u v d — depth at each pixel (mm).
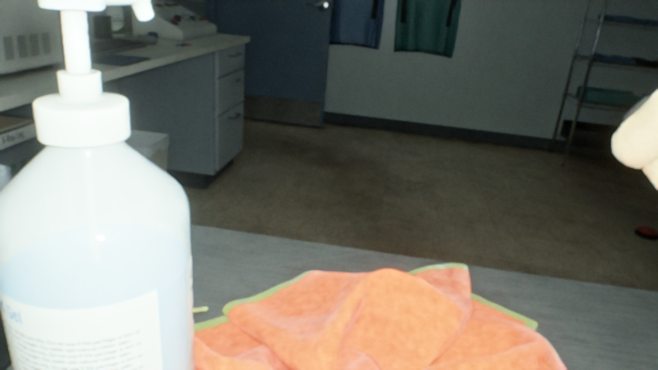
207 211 2466
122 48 1907
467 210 2760
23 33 1321
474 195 2986
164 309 206
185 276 216
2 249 175
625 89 3845
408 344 299
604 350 351
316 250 454
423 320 299
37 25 1369
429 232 2458
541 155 3942
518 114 4042
